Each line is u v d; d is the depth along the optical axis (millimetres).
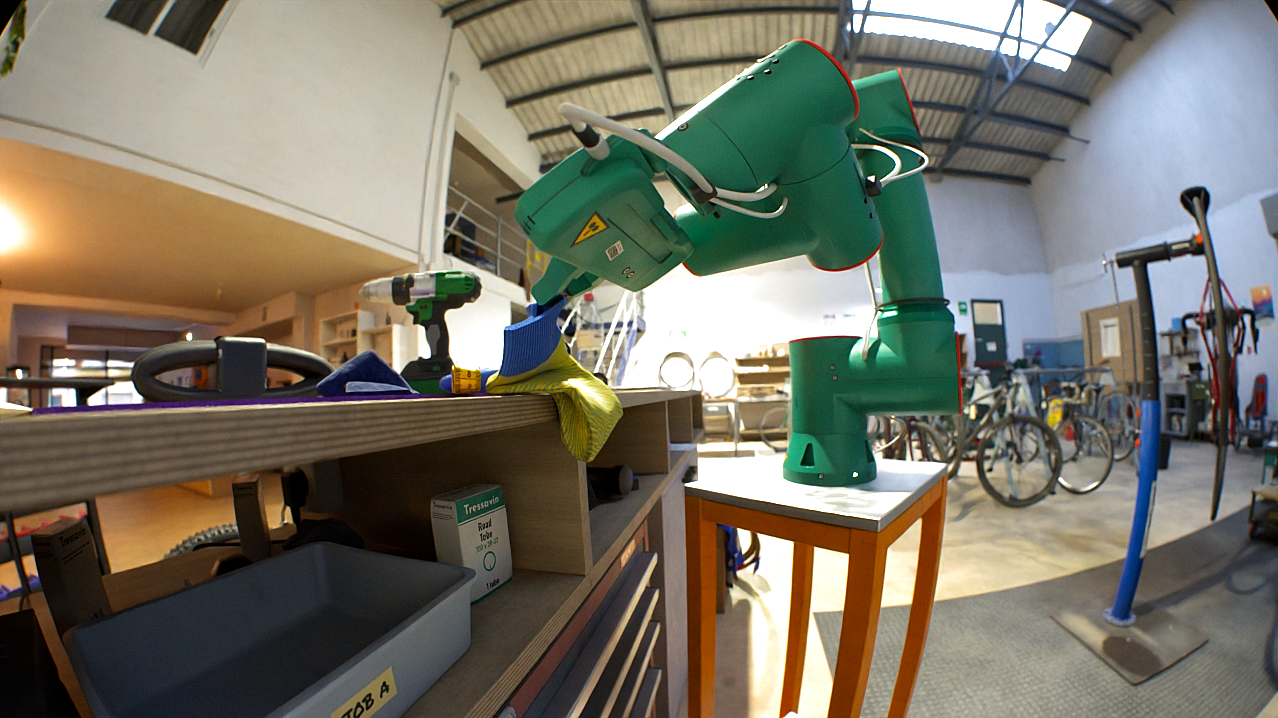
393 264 4131
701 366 8140
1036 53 2786
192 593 167
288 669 190
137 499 2584
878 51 4506
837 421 553
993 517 2306
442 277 651
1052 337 6434
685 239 325
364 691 153
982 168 6461
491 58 4969
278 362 415
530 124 6548
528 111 6192
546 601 348
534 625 305
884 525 396
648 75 5405
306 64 2272
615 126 168
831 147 253
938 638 1213
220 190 1854
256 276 3541
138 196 1347
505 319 6224
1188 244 574
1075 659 785
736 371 7980
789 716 748
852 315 7480
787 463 606
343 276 4219
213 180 1772
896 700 601
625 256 303
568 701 339
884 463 659
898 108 451
